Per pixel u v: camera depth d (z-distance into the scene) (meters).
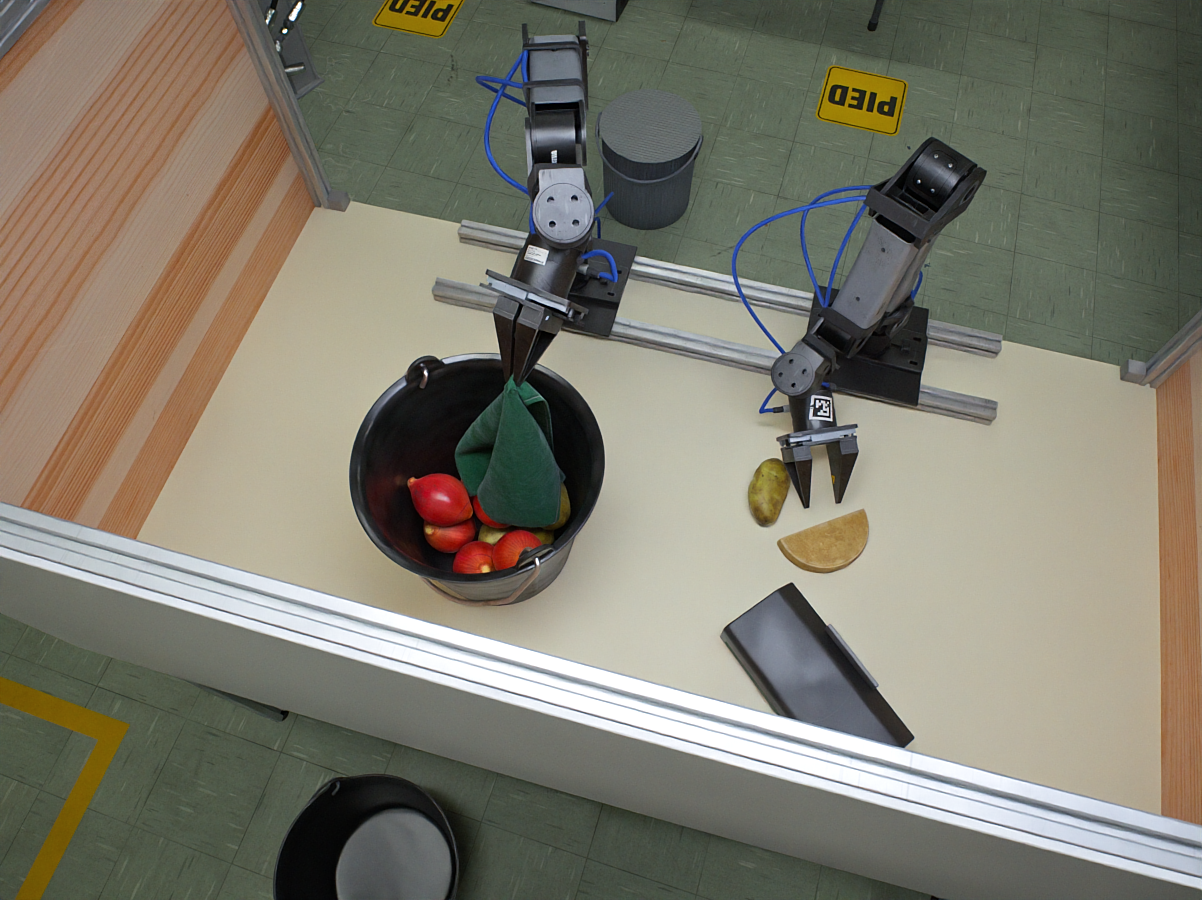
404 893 1.693
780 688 1.126
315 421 1.364
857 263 1.114
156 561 0.572
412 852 1.726
